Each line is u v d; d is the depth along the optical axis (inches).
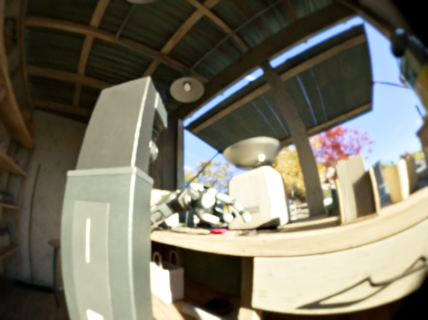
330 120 44.43
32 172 42.61
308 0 18.08
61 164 53.25
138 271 9.94
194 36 40.55
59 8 17.16
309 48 25.98
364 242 3.75
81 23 26.34
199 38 41.49
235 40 38.40
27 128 35.85
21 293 15.51
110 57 43.45
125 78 55.77
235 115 57.82
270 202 16.54
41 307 16.26
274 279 7.85
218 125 64.64
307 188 21.65
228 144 75.21
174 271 27.78
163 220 19.35
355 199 5.55
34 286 23.10
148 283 11.07
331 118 43.93
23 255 28.37
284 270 7.58
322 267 5.51
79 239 10.33
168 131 61.31
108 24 30.69
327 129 49.64
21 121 27.65
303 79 35.71
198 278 38.22
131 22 32.18
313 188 20.69
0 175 28.84
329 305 3.60
